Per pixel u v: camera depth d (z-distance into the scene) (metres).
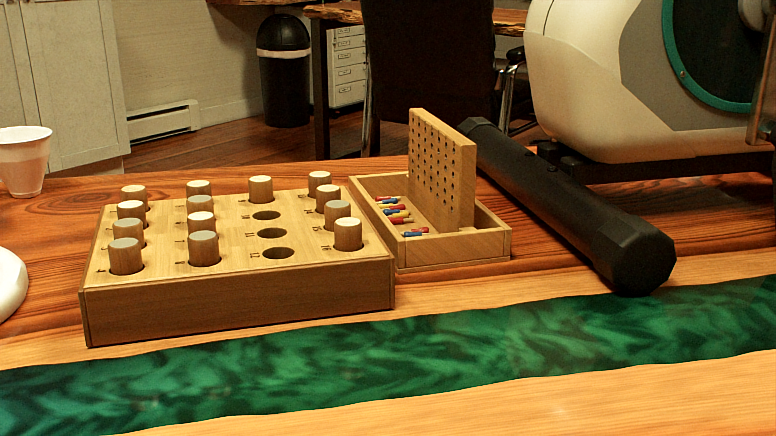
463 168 0.736
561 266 0.751
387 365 0.578
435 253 0.735
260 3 4.134
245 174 1.038
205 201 0.704
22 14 2.909
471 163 0.737
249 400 0.535
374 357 0.589
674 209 0.906
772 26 0.753
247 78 4.623
